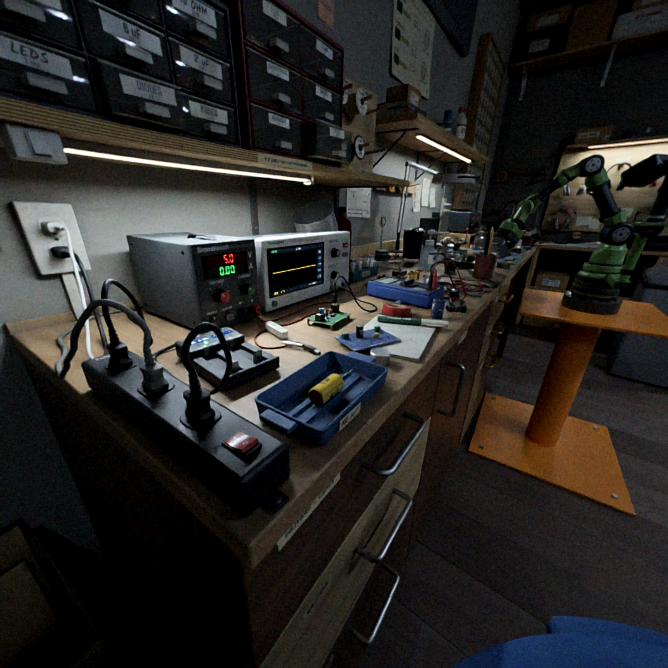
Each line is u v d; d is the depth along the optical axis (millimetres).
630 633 257
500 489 1213
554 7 2490
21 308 542
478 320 881
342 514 384
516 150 2881
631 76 2384
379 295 783
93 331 550
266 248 597
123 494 407
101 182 587
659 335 972
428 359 483
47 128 326
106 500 500
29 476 611
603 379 2032
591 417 1653
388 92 1132
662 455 1416
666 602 894
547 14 2386
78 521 704
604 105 2497
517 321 2954
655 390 1924
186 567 329
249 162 520
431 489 943
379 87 1225
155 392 307
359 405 341
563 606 870
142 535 416
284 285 659
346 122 895
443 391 716
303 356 481
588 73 2498
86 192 574
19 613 577
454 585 903
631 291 2692
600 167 1044
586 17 2284
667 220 2467
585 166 1056
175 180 692
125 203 626
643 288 1877
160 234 609
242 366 407
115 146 405
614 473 1290
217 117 468
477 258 1038
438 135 1257
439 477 1023
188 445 248
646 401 1809
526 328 2869
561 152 2712
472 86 2022
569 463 1331
